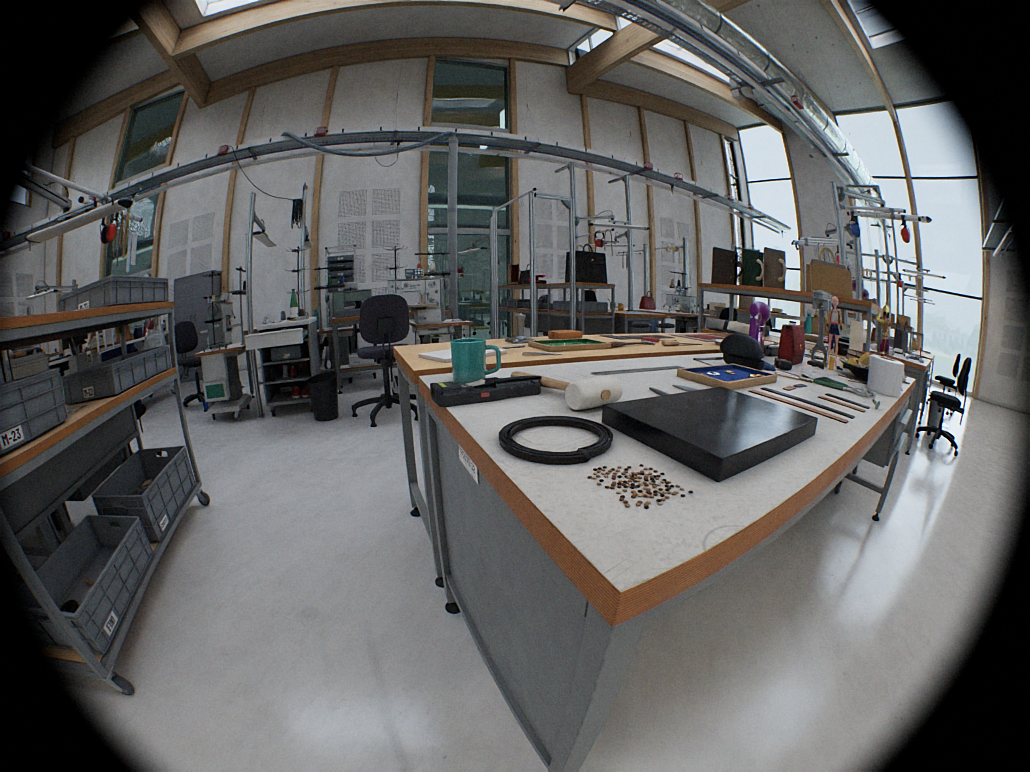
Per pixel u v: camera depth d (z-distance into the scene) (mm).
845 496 1467
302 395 3219
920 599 557
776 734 434
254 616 926
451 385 708
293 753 461
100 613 416
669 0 1545
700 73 5313
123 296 832
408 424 1590
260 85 4155
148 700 379
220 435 2583
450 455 830
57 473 558
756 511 313
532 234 3302
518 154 4990
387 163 5751
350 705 684
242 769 343
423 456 1106
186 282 4475
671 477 404
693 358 1173
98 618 397
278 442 2512
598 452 470
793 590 967
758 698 585
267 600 1023
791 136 6617
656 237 8159
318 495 1820
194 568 1057
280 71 4157
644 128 7283
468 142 4598
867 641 559
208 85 3469
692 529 303
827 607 808
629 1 1318
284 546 1359
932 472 1330
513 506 417
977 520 686
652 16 1458
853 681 454
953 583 502
